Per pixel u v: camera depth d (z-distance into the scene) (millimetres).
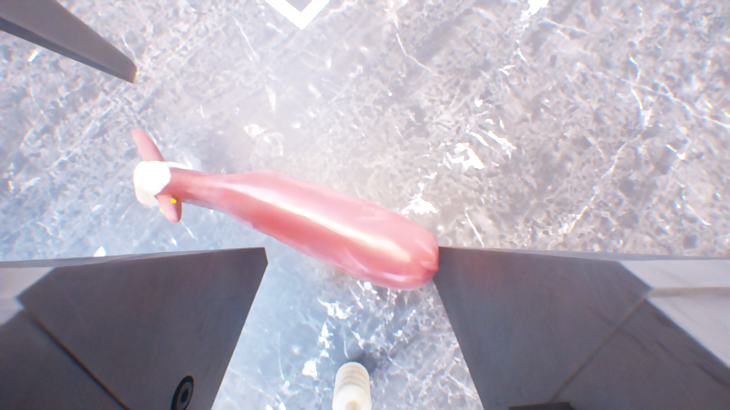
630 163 175
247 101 176
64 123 172
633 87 181
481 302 77
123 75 68
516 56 183
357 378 140
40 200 166
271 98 176
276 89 177
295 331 159
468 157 174
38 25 53
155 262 53
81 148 170
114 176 169
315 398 155
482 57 182
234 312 90
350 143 174
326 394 156
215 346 77
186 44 180
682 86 182
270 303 161
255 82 178
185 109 175
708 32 187
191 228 166
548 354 51
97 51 62
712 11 189
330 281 163
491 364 71
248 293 103
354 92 178
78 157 170
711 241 170
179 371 61
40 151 170
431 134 175
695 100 181
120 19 181
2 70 176
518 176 173
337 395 132
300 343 159
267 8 184
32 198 166
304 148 173
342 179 171
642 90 181
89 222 165
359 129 175
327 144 173
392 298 163
